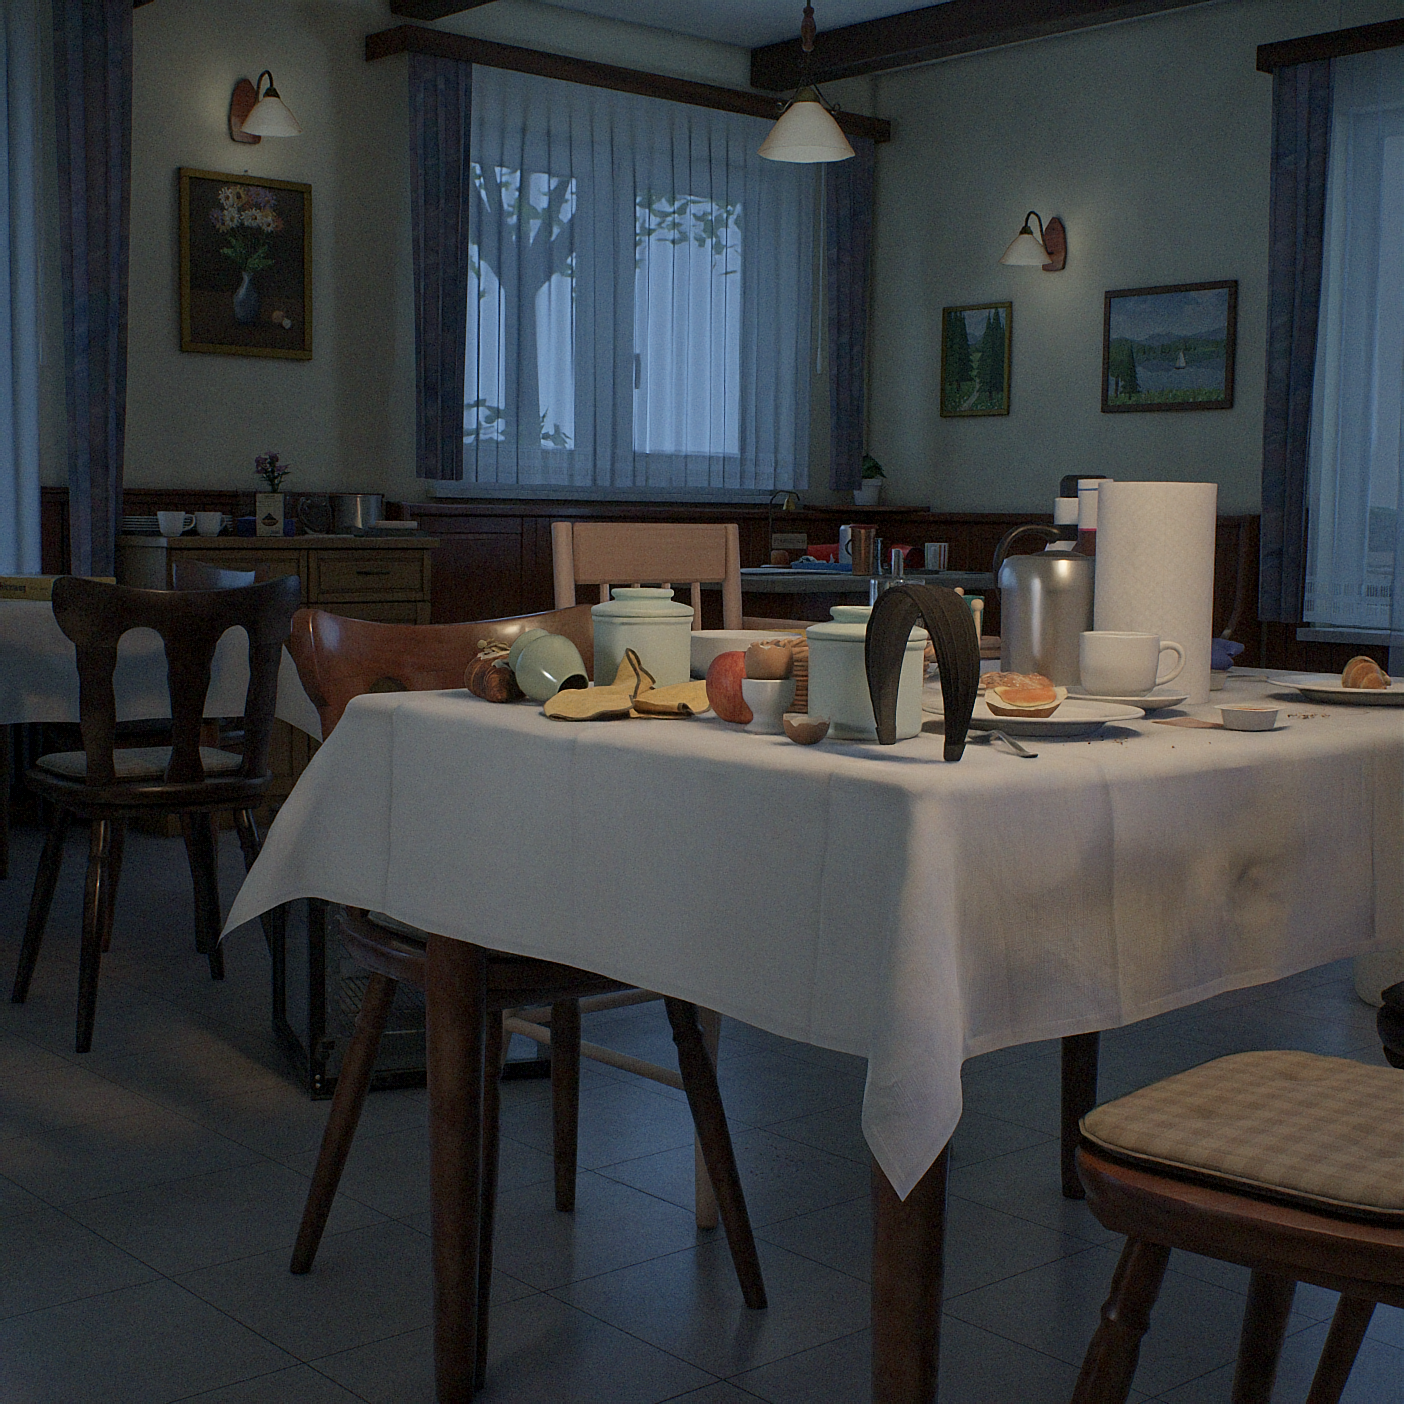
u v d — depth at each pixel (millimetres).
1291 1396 2224
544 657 2017
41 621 3986
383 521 6329
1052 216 7561
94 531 5987
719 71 7661
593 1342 2342
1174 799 1700
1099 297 7419
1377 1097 1654
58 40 5789
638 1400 2191
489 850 1923
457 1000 2115
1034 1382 2251
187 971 4191
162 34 6198
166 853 5619
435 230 6661
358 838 2081
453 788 1959
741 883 1654
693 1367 2278
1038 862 1584
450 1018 2116
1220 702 2177
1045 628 2239
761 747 1692
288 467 6357
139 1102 3262
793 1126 3184
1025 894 1573
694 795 1696
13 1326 2364
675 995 1718
